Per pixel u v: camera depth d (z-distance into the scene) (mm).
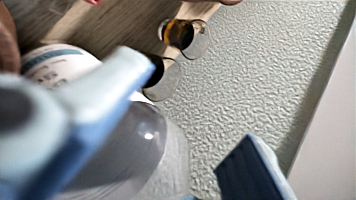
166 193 198
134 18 241
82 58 149
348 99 180
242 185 69
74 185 123
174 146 227
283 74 236
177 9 285
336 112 177
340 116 174
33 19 174
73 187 122
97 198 118
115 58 57
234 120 221
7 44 93
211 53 305
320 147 165
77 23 198
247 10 341
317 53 237
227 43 306
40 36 180
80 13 198
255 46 281
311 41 251
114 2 220
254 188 65
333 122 173
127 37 240
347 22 250
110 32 224
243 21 326
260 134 201
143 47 259
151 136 139
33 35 176
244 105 228
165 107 269
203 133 225
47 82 117
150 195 202
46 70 129
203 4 321
